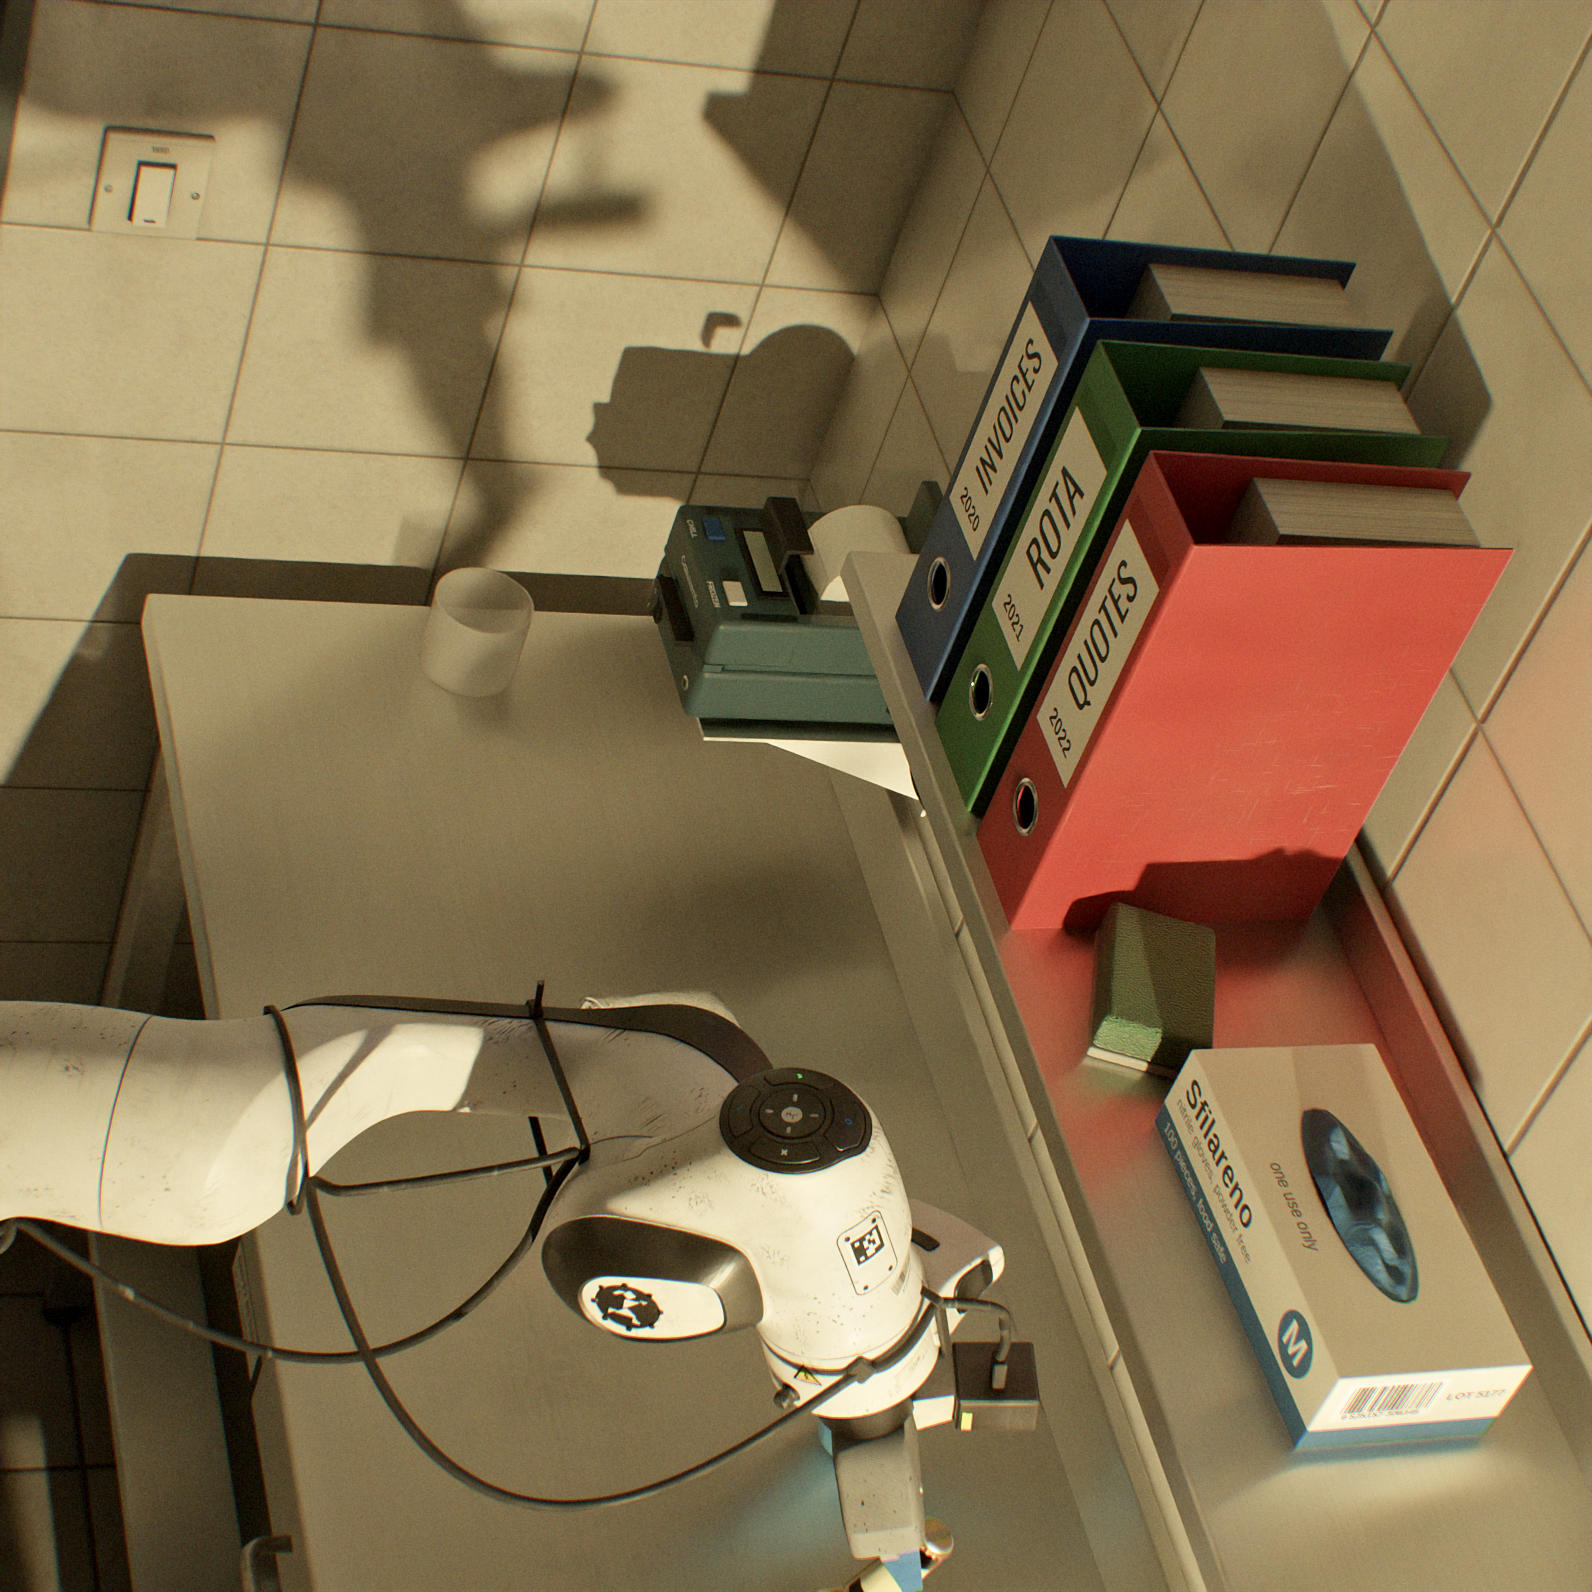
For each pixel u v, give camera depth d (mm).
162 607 2792
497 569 2970
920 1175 2584
